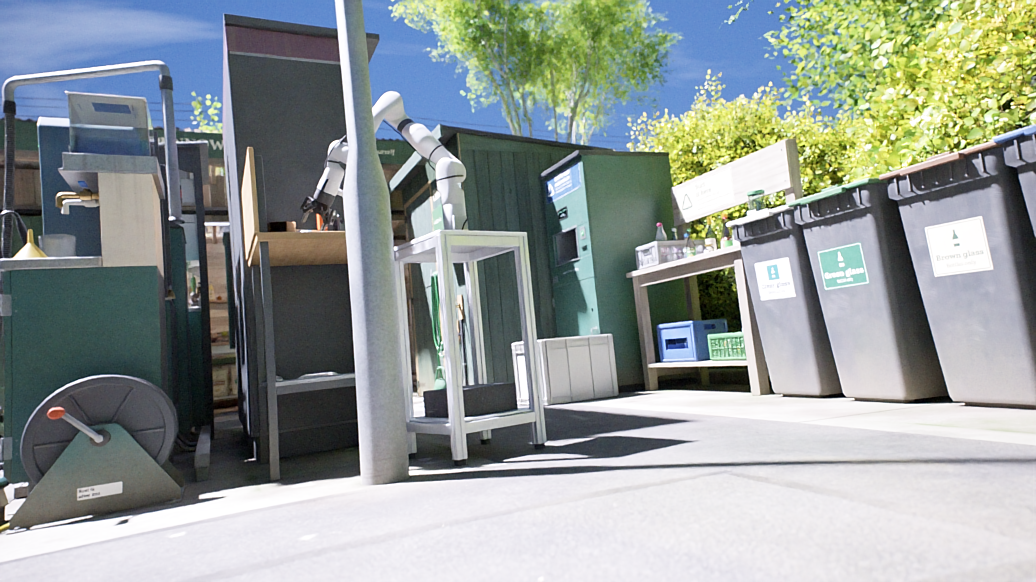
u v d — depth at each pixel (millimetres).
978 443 2130
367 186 2356
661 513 1543
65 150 3234
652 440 2634
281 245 2823
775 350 3857
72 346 2743
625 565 1216
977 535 1268
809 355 3654
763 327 3914
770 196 5685
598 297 5223
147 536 1922
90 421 2398
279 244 2798
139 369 2812
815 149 5538
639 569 1189
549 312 5998
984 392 2889
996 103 3725
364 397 2294
